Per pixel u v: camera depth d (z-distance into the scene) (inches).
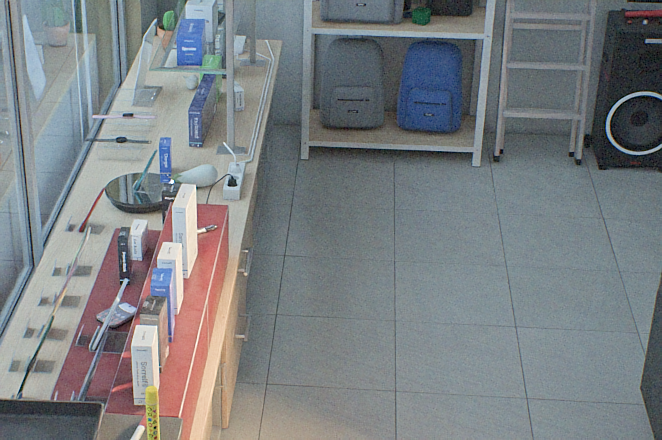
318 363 183.45
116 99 204.80
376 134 241.97
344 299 198.46
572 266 207.23
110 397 123.11
